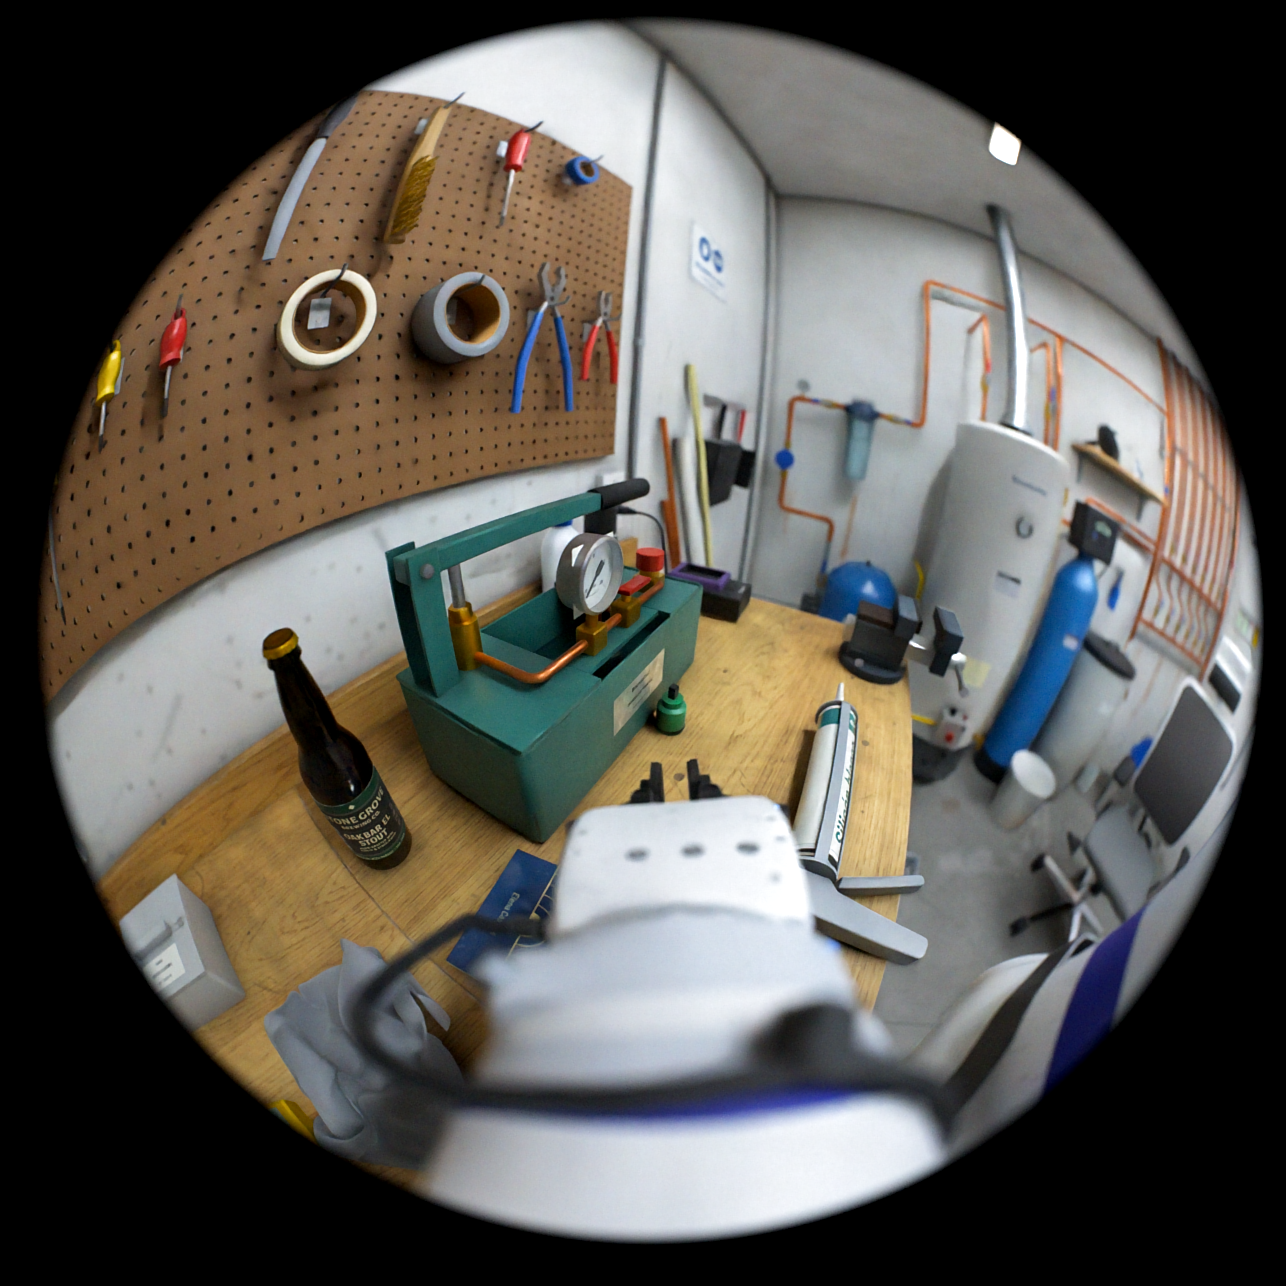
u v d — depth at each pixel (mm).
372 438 332
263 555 267
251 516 233
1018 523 887
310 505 293
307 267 154
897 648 567
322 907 214
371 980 59
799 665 621
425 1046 117
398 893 257
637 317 667
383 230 196
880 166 525
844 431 1538
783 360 1518
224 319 107
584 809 376
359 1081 75
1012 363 784
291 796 307
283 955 149
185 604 187
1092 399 730
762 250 1100
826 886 266
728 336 1064
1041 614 1314
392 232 187
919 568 1472
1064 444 949
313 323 203
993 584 1029
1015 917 757
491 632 432
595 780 393
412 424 370
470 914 125
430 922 242
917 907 949
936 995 622
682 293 765
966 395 1160
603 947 70
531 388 507
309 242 133
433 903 259
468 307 355
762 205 966
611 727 395
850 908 248
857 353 1339
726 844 144
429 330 298
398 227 182
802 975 58
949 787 1420
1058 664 1070
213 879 165
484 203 269
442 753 338
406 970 75
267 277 121
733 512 1558
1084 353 635
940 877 1033
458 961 203
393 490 381
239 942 128
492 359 427
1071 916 547
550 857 323
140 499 103
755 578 2055
